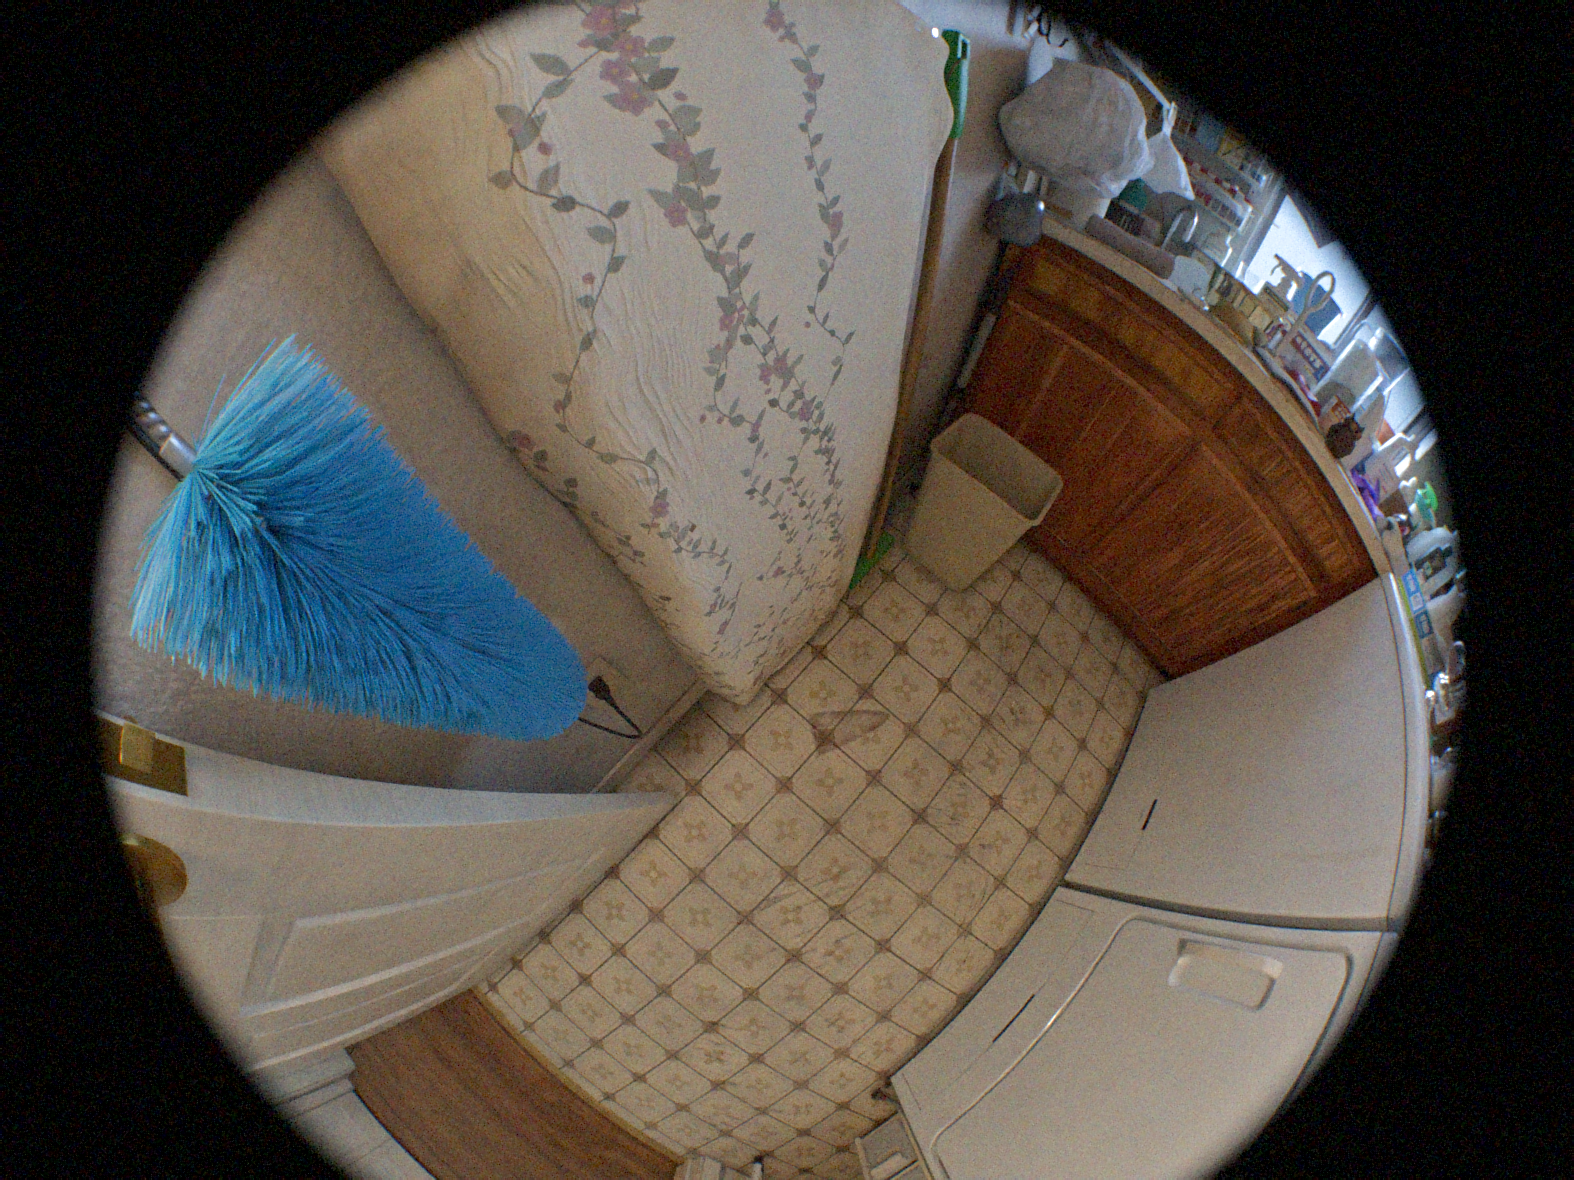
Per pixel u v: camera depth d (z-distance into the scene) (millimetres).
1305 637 376
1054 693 991
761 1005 727
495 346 149
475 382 166
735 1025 704
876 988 739
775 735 961
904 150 157
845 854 864
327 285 57
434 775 362
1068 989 486
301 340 64
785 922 807
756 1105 602
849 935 793
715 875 845
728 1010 720
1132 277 336
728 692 782
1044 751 937
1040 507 783
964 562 962
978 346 696
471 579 143
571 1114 535
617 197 104
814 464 440
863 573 1011
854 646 1038
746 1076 642
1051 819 872
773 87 78
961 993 719
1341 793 170
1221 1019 155
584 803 451
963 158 246
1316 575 341
